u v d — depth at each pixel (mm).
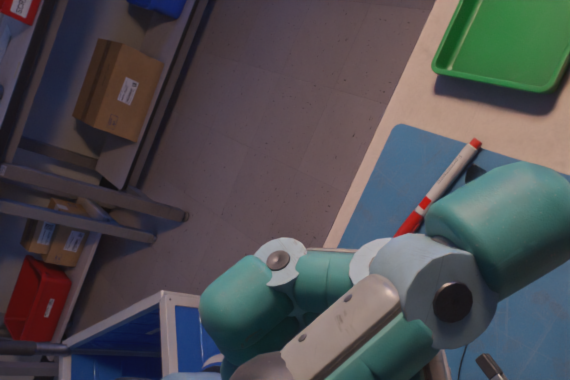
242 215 2061
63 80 2445
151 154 2634
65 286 2450
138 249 2551
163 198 2481
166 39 2326
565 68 483
